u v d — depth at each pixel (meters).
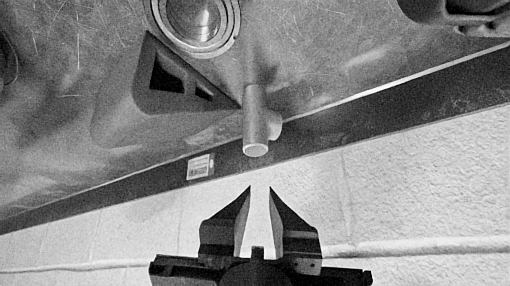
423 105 0.347
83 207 0.804
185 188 0.588
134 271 0.588
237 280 0.138
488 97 0.309
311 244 0.160
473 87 0.321
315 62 0.336
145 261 0.584
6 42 0.293
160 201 0.617
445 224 0.302
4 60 0.306
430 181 0.324
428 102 0.344
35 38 0.289
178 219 0.562
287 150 0.447
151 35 0.286
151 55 0.282
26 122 0.449
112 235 0.686
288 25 0.283
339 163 0.404
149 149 0.566
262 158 0.472
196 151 0.580
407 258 0.312
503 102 0.300
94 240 0.731
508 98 0.298
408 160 0.346
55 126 0.464
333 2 0.259
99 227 0.734
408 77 0.367
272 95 0.400
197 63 0.332
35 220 0.986
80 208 0.813
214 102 0.367
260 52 0.318
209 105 0.356
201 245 0.172
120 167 0.660
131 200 0.669
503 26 0.140
